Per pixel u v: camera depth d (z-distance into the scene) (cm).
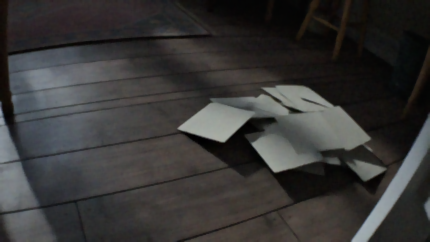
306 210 72.9
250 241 63.7
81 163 72.4
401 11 157.9
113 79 104.6
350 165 84.8
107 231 59.5
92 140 79.4
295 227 68.4
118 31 136.5
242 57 135.8
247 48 145.1
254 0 223.5
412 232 32.7
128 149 79.3
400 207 29.8
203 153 83.1
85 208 62.7
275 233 66.3
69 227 58.1
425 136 26.1
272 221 68.8
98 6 161.5
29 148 72.4
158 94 101.7
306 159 81.1
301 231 67.7
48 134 77.9
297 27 187.8
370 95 130.2
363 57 169.2
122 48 124.6
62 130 80.2
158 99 99.5
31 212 58.3
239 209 70.2
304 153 83.0
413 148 27.8
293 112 100.6
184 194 71.1
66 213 60.5
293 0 232.1
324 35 178.3
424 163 26.4
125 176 72.0
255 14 193.5
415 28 152.2
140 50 125.5
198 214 67.3
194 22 160.3
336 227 69.9
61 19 140.8
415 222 31.6
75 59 111.8
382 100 128.9
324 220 71.2
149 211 65.5
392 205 29.7
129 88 101.8
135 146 80.7
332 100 119.3
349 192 80.0
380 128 109.5
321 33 184.7
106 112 89.7
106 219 61.7
